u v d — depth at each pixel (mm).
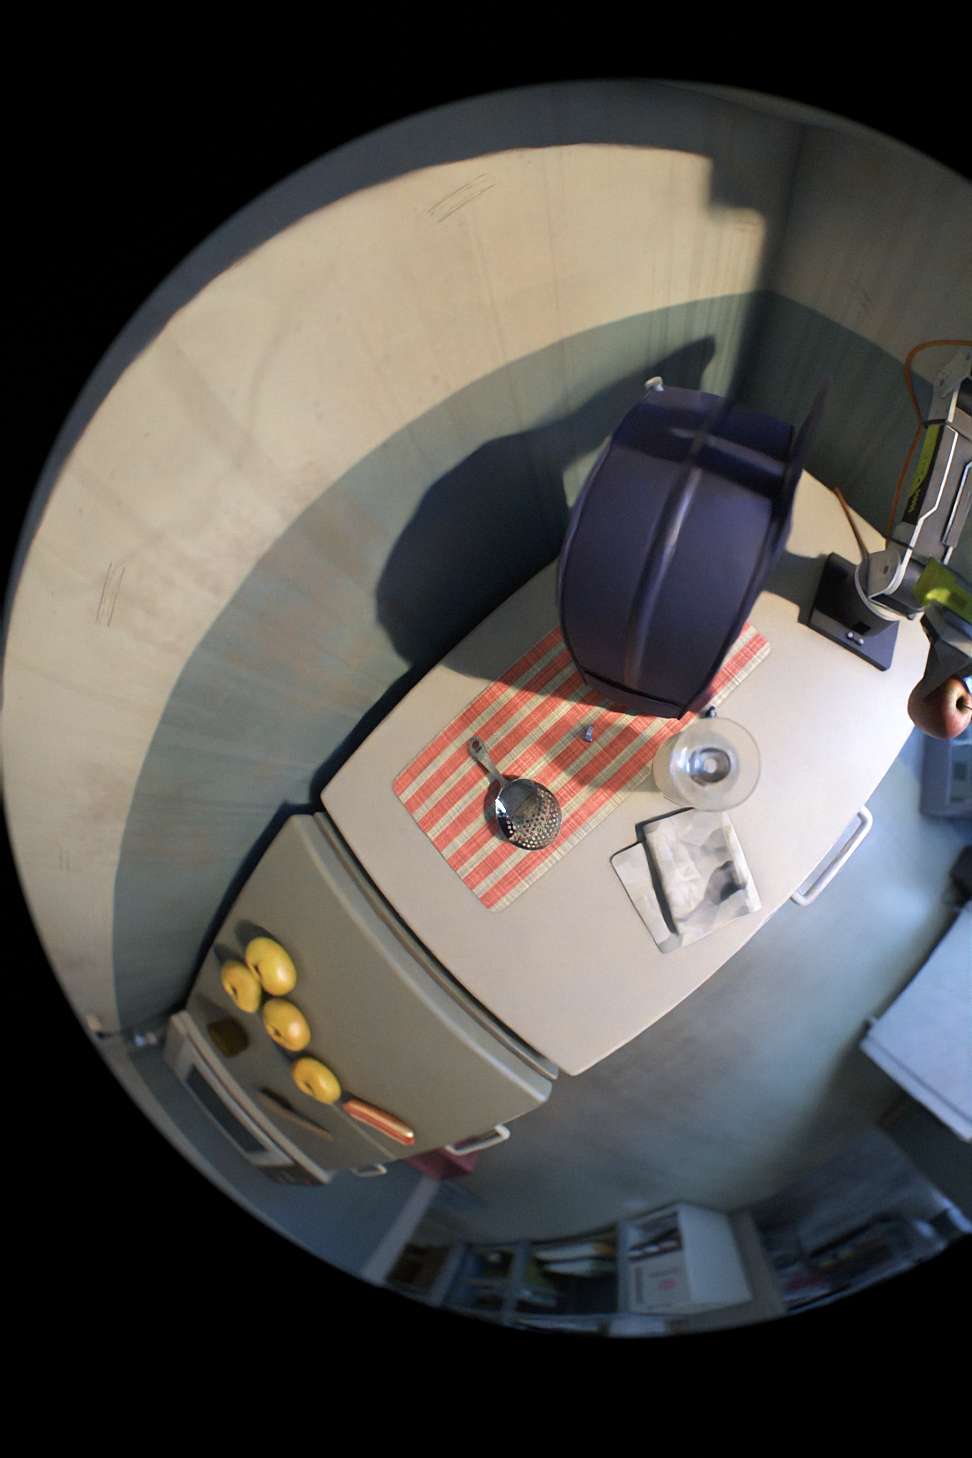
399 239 93
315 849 419
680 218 181
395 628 469
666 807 459
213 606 213
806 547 540
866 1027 1065
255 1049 302
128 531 88
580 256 197
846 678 495
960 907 1129
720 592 212
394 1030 356
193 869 325
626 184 119
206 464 127
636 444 209
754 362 513
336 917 391
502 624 508
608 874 442
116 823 155
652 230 191
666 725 478
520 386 315
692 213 176
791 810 458
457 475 361
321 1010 352
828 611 499
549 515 543
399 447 277
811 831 452
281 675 345
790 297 344
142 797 198
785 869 442
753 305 377
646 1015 400
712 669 274
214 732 286
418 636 521
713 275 289
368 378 194
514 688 487
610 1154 928
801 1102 983
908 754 1316
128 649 135
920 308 214
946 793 1119
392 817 452
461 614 567
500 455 382
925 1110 572
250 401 124
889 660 485
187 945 343
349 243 69
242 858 441
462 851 443
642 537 208
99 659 102
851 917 1185
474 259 150
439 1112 321
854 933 1170
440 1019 367
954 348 229
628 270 238
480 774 464
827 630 493
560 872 442
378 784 461
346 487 264
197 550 167
